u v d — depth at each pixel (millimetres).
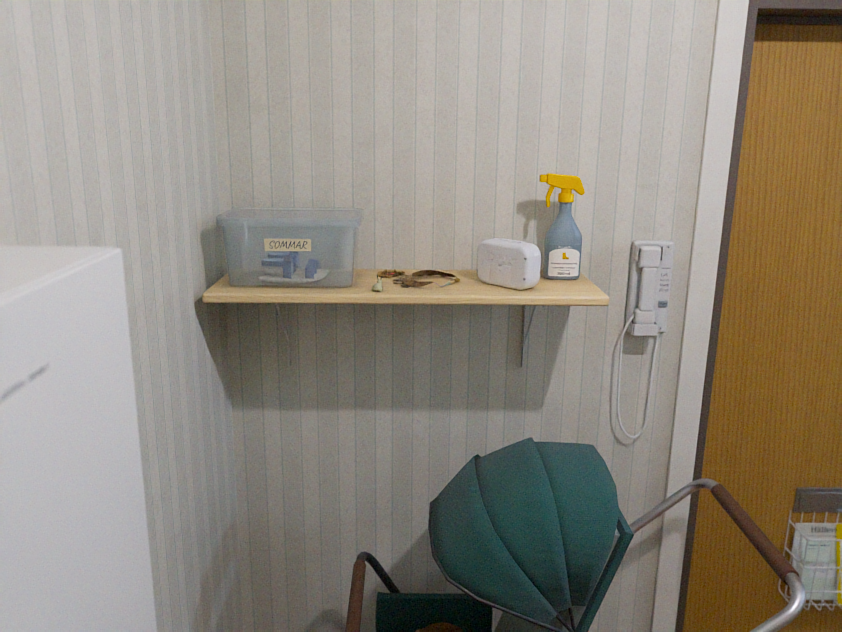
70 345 614
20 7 788
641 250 1612
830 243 1791
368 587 1878
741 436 1921
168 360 1285
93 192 974
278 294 1415
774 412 1904
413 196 1625
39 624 566
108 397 693
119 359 719
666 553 1841
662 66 1557
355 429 1767
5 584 517
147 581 802
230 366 1725
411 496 1812
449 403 1750
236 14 1528
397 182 1617
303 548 1849
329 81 1563
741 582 2033
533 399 1748
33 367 553
